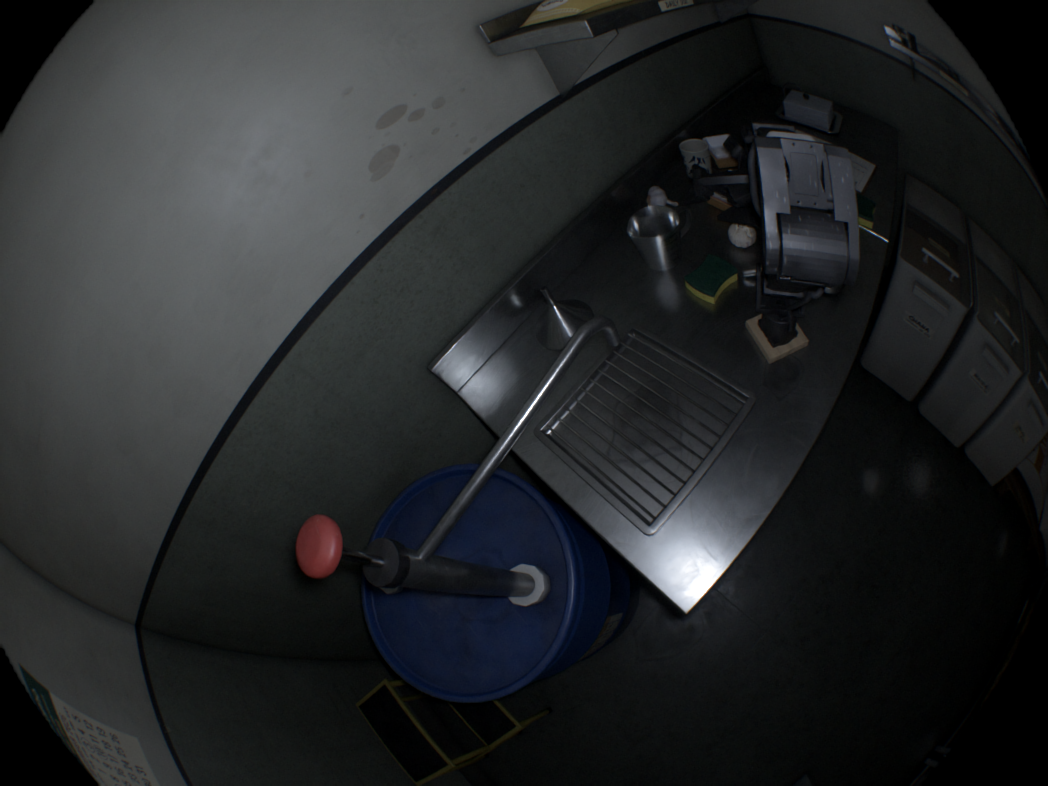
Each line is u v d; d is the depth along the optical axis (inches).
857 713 17.97
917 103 12.11
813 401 17.90
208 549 23.11
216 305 17.01
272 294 19.06
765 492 17.28
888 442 35.82
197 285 15.66
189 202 13.04
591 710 39.18
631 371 24.61
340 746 28.32
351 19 12.11
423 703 47.63
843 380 17.25
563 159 25.92
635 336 25.69
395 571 12.45
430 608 25.94
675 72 26.29
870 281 18.25
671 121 29.72
